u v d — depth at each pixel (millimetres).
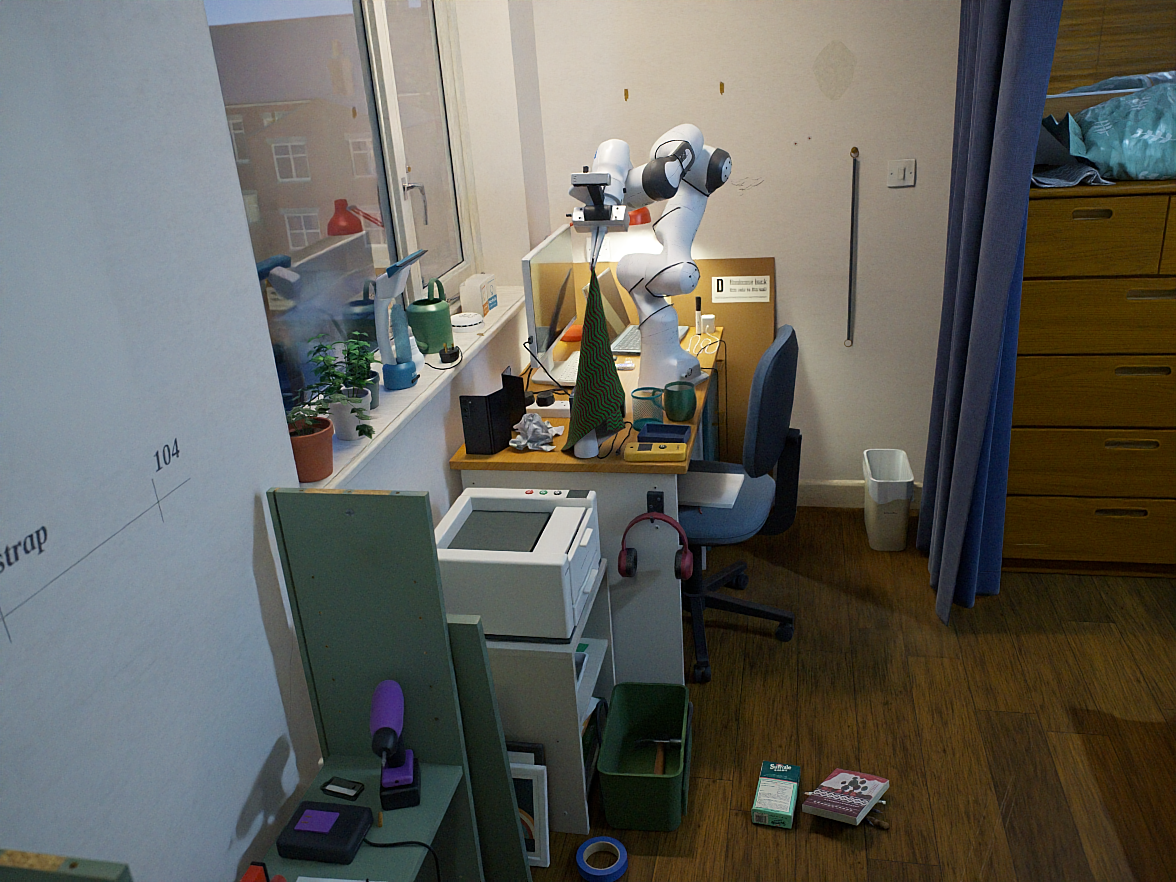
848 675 2750
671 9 3178
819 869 2126
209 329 1503
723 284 3476
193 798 1480
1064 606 2990
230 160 1552
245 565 1611
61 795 1213
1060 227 2725
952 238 2912
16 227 1131
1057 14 2259
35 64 1155
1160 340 2786
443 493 2506
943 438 3005
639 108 3317
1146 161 2655
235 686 1587
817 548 3429
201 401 1486
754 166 3313
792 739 2520
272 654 1698
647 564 2498
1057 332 2835
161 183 1386
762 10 3124
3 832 1125
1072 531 3055
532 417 2548
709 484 2851
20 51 1133
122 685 1320
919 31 3057
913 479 3268
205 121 1485
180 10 1422
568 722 2151
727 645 2926
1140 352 2809
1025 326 2847
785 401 2573
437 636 1670
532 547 2186
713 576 3083
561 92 3349
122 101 1304
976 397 2640
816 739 2513
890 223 3294
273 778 1707
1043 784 2312
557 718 2153
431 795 1707
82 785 1249
